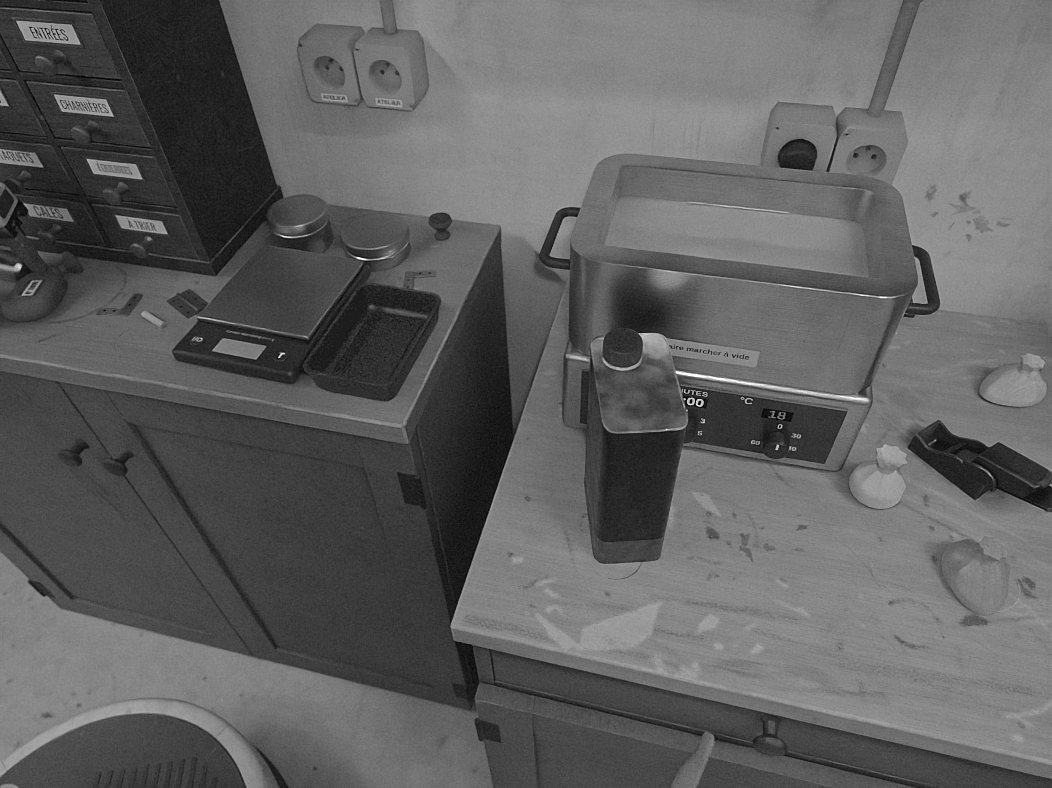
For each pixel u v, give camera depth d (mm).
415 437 787
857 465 721
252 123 943
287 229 906
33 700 1451
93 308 882
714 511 715
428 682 1299
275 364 773
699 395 698
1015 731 567
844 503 718
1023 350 861
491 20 819
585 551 688
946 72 745
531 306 1110
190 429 861
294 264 884
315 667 1370
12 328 860
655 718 757
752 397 683
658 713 746
